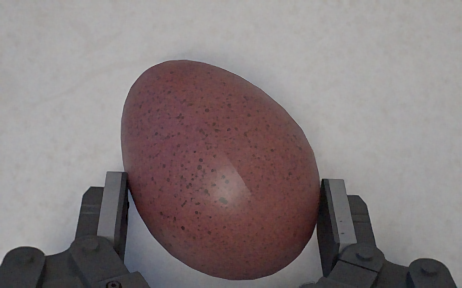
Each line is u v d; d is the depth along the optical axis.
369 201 0.348
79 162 0.346
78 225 0.291
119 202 0.296
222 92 0.300
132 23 0.355
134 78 0.352
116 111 0.349
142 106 0.305
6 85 0.349
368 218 0.303
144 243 0.342
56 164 0.345
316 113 0.352
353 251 0.280
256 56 0.355
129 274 0.258
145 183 0.299
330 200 0.303
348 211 0.298
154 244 0.342
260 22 0.357
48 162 0.345
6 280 0.259
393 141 0.352
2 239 0.340
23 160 0.345
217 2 0.358
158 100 0.302
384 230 0.346
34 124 0.347
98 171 0.345
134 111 0.307
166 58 0.353
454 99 0.355
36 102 0.349
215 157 0.288
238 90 0.303
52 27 0.353
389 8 0.360
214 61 0.354
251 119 0.295
